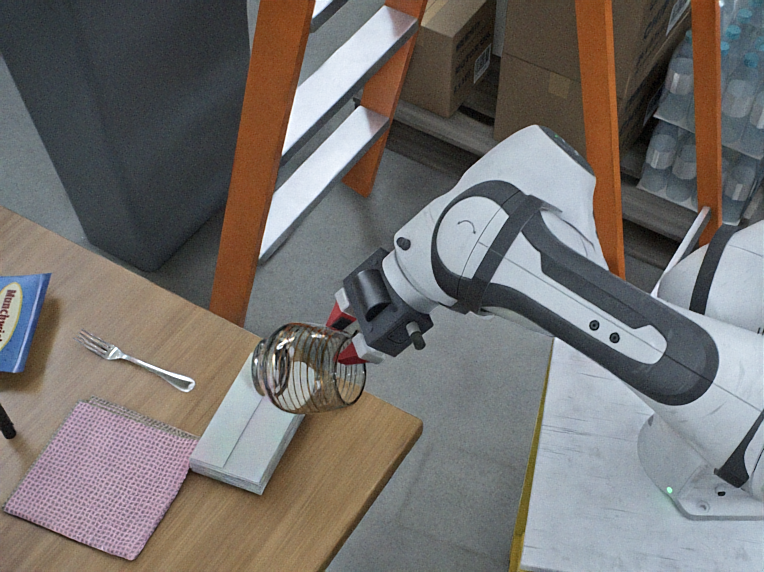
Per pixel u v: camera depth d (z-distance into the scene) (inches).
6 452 47.79
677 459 45.94
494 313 32.65
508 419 85.12
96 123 76.37
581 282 28.74
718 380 27.55
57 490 46.42
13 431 48.01
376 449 49.02
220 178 94.37
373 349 37.52
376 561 77.13
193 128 86.64
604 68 51.05
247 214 73.09
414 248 35.62
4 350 49.61
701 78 66.84
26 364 50.68
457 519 79.54
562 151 33.56
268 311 90.20
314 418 49.82
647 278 94.93
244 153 68.31
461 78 96.65
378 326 36.92
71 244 55.30
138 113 78.97
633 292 28.24
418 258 35.55
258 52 60.84
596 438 49.19
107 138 77.65
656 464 47.43
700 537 46.45
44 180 97.73
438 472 81.84
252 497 47.17
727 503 47.12
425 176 100.95
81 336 51.84
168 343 51.90
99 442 47.97
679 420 28.31
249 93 63.82
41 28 70.28
